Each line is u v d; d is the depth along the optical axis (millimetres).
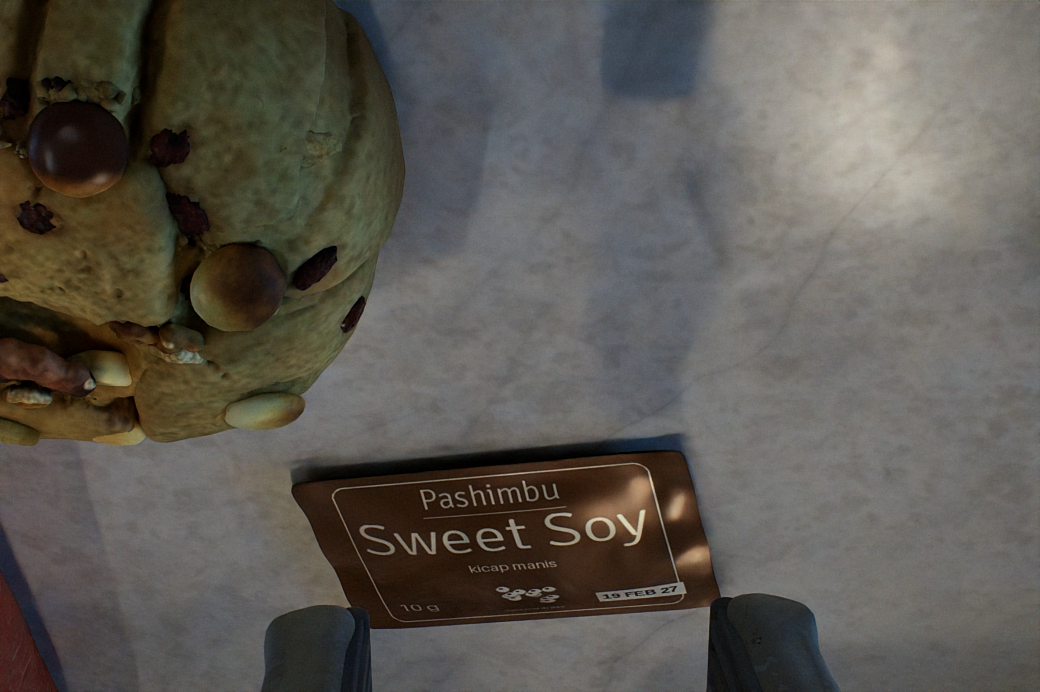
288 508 332
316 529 330
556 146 259
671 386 297
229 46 217
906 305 278
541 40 244
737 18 239
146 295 230
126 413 258
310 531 337
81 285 230
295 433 314
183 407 252
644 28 241
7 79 215
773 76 246
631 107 252
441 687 376
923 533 322
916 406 296
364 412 308
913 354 286
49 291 232
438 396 304
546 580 332
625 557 325
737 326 285
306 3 225
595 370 295
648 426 305
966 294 275
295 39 221
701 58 244
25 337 250
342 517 326
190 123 218
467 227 272
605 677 368
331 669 207
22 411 255
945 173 257
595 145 258
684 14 239
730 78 247
